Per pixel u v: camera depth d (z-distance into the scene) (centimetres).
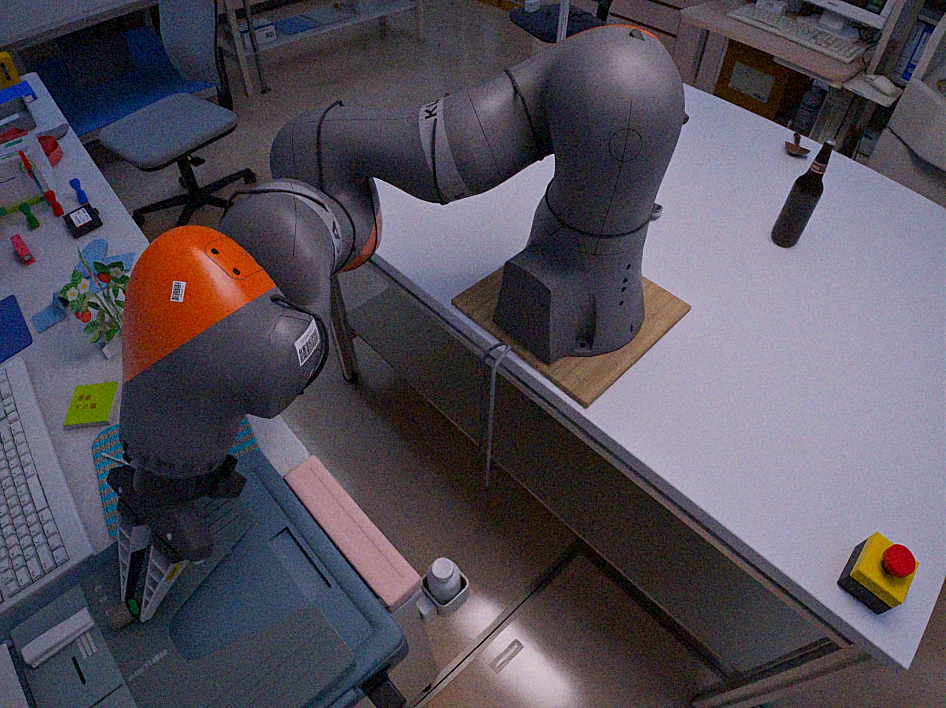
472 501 147.1
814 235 111.3
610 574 134.8
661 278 99.9
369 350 180.3
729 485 72.8
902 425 79.8
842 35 167.3
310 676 47.1
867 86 149.8
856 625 60.0
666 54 59.5
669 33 316.5
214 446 44.0
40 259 100.3
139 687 45.3
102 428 75.7
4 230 106.8
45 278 96.6
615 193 63.6
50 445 71.7
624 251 74.5
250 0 393.2
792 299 97.7
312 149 69.2
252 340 40.6
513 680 118.1
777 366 87.0
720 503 71.1
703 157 130.0
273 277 53.7
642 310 88.6
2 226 107.8
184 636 50.8
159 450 41.3
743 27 166.5
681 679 118.3
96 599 50.3
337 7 341.3
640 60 56.7
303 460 74.2
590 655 122.0
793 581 64.2
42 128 138.3
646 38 59.7
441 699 114.9
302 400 166.4
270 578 55.5
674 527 119.2
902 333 93.2
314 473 69.8
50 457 70.2
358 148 68.3
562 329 81.4
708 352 88.5
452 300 92.7
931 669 116.5
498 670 119.3
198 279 38.8
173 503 45.5
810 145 138.6
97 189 116.6
